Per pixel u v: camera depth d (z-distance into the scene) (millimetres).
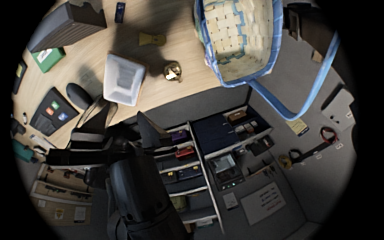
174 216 61
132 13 102
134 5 91
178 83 248
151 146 131
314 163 474
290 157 830
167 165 1738
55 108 147
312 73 385
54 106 142
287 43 492
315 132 478
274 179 1006
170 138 144
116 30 116
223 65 202
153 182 73
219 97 1489
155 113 1441
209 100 1492
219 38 172
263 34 107
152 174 78
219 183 987
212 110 1693
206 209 974
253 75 157
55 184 460
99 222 739
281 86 814
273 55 118
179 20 134
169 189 1403
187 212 1041
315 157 469
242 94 1547
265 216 697
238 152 1396
